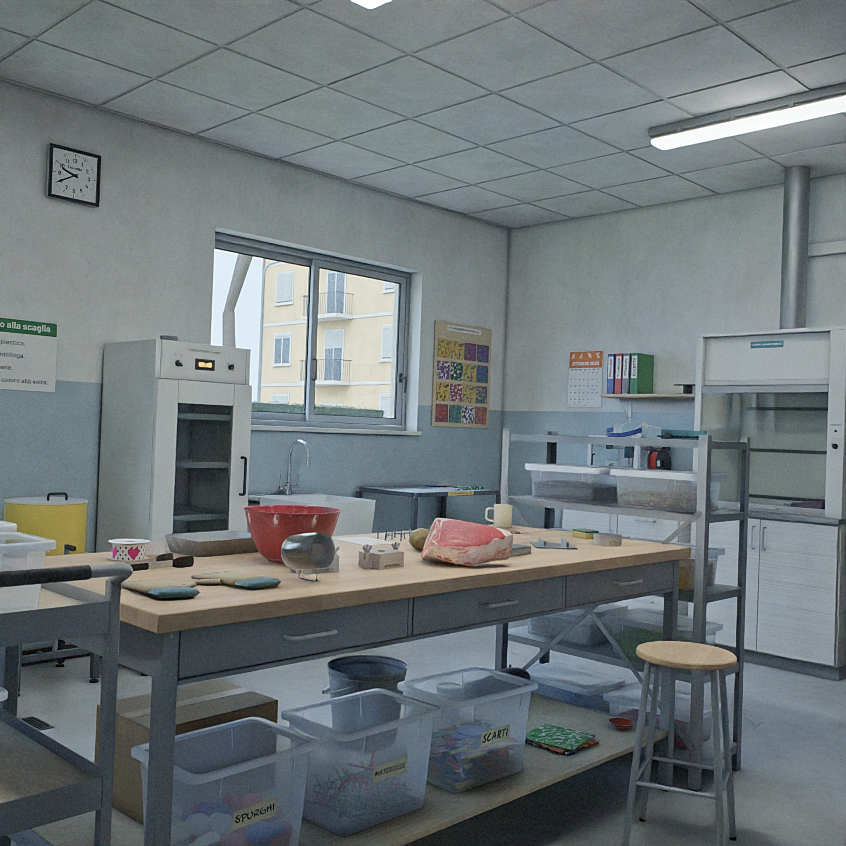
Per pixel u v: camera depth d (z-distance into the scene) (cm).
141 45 417.7
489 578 260.0
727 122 470.9
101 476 503.9
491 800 269.4
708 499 343.6
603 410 689.2
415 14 376.7
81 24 398.2
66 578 170.0
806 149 530.5
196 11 381.2
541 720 347.4
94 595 193.0
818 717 440.1
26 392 479.2
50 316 487.7
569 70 428.9
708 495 343.5
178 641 192.9
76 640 219.1
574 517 632.0
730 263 622.9
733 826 299.5
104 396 504.9
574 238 713.5
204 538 290.1
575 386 707.2
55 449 490.6
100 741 184.5
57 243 489.8
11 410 473.9
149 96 482.5
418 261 684.3
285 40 406.6
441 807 263.0
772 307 601.4
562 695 398.3
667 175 592.7
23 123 476.2
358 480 644.9
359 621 229.1
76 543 449.9
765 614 534.1
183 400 476.3
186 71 446.2
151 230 528.8
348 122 511.2
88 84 468.4
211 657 198.7
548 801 326.0
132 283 520.8
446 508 710.1
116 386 495.7
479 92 460.0
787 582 525.8
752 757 380.1
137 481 476.1
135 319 522.5
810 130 497.2
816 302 581.6
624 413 676.3
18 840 238.5
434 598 248.4
